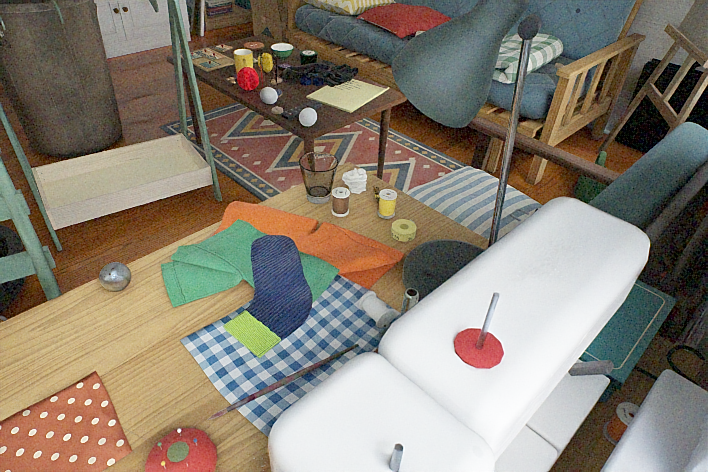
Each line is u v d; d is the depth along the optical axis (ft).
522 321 1.087
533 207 4.331
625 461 1.451
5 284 5.195
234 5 14.113
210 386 1.986
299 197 3.051
